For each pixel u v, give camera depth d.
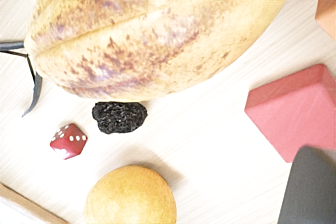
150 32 0.271
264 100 0.373
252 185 0.460
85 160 0.495
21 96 0.462
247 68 0.384
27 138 0.496
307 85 0.356
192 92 0.411
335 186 0.070
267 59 0.375
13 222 0.568
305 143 0.385
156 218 0.440
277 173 0.444
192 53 0.276
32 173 0.528
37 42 0.322
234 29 0.270
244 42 0.281
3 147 0.513
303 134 0.380
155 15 0.267
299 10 0.346
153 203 0.441
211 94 0.408
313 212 0.075
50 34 0.308
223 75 0.393
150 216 0.437
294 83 0.365
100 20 0.280
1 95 0.467
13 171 0.534
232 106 0.410
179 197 0.495
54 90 0.447
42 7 0.320
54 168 0.515
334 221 0.069
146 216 0.436
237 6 0.263
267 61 0.376
